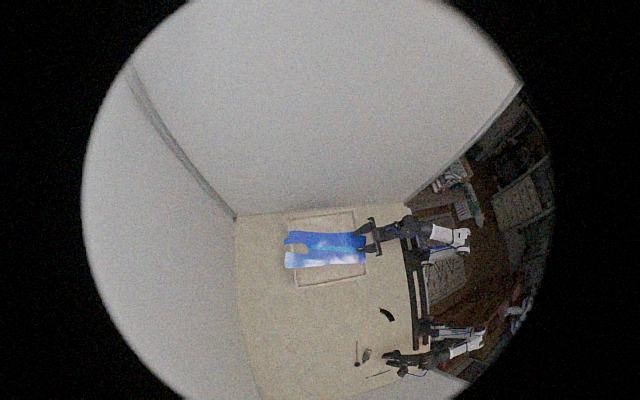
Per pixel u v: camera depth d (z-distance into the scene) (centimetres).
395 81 27.4
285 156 48.6
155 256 23.9
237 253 77.6
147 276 19.4
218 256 59.5
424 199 153.5
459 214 197.6
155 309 18.1
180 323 24.5
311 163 53.8
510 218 166.0
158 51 10.2
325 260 63.7
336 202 87.5
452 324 106.1
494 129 196.2
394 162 58.1
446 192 159.9
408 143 48.0
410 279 77.5
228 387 26.8
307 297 73.0
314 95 30.7
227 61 19.3
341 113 36.1
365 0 11.3
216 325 41.8
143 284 17.4
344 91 30.3
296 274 60.9
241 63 20.7
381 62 23.3
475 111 31.2
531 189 111.7
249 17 12.7
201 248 47.0
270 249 80.8
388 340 64.6
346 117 37.4
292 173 57.7
